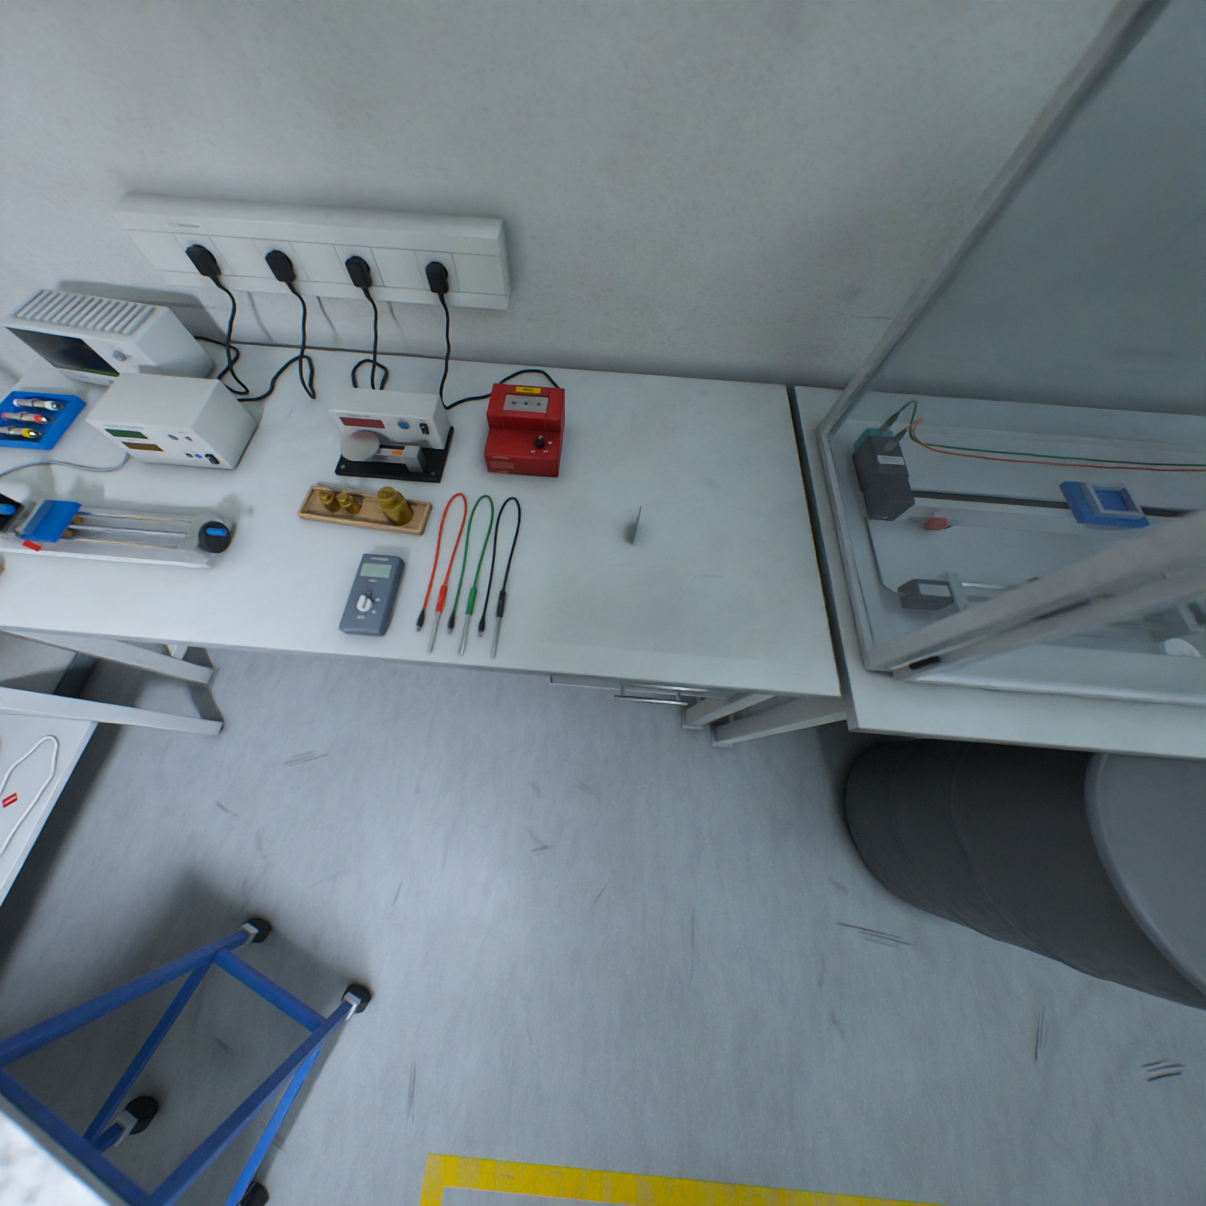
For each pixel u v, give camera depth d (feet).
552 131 2.237
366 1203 3.266
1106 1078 3.652
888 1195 3.343
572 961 3.903
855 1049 3.694
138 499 2.800
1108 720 2.338
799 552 2.742
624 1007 3.777
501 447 2.800
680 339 3.218
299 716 4.745
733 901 4.120
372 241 2.587
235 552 2.653
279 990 3.294
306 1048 2.934
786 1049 3.685
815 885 4.189
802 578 2.664
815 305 2.920
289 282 2.778
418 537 2.727
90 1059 3.564
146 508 2.773
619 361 3.427
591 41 1.954
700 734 4.759
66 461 2.917
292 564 2.626
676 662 2.421
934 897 3.463
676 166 2.324
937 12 1.809
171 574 2.580
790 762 4.657
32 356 3.852
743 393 3.335
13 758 3.618
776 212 2.472
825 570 2.735
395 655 2.402
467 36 1.970
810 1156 3.422
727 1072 3.616
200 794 4.402
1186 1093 3.624
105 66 2.151
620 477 2.964
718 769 4.612
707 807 4.455
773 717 3.384
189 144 2.404
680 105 2.115
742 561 2.705
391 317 3.242
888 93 2.025
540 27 1.929
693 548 2.737
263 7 1.940
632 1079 3.585
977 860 2.960
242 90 2.190
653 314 3.063
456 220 2.588
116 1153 3.346
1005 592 1.658
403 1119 3.458
